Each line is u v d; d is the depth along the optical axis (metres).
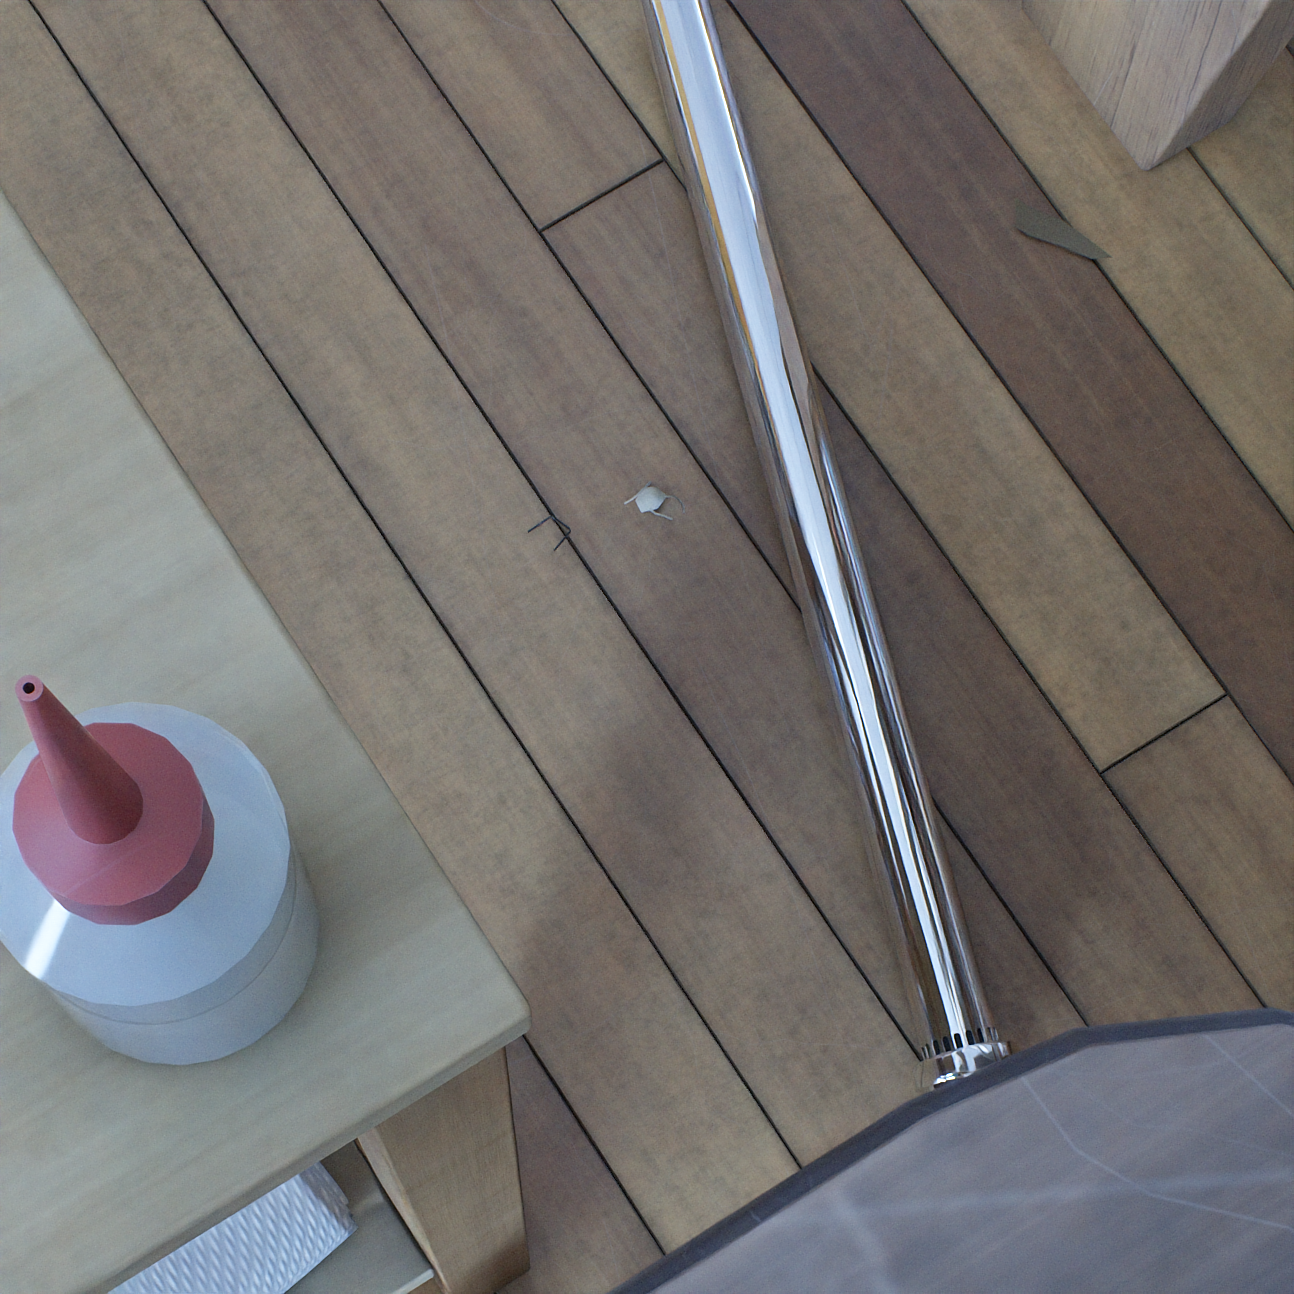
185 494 0.486
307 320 1.012
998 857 0.967
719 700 0.979
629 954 0.959
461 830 0.969
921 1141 0.203
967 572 0.990
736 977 0.958
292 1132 0.461
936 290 1.015
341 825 0.472
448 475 0.998
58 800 0.372
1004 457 0.999
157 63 1.035
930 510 0.995
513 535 0.993
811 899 0.965
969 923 0.962
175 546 0.484
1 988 0.466
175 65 1.034
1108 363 1.007
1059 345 1.009
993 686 0.981
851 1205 0.202
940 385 1.006
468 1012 0.465
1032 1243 0.201
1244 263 1.016
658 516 0.995
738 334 0.984
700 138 0.997
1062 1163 0.203
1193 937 0.960
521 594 0.988
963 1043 0.919
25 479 0.486
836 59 1.034
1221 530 0.993
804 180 1.024
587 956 0.959
